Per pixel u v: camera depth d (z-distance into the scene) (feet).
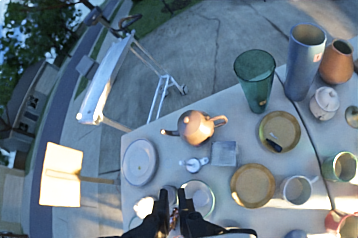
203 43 6.090
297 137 1.211
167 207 0.382
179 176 1.841
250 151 1.486
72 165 3.035
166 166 2.002
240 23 5.358
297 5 4.000
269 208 1.157
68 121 13.276
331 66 0.926
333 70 0.923
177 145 2.032
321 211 0.847
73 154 3.167
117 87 8.926
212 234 0.255
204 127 1.557
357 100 0.897
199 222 0.280
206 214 1.307
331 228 0.634
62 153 2.901
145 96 6.859
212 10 6.786
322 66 1.033
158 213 0.324
